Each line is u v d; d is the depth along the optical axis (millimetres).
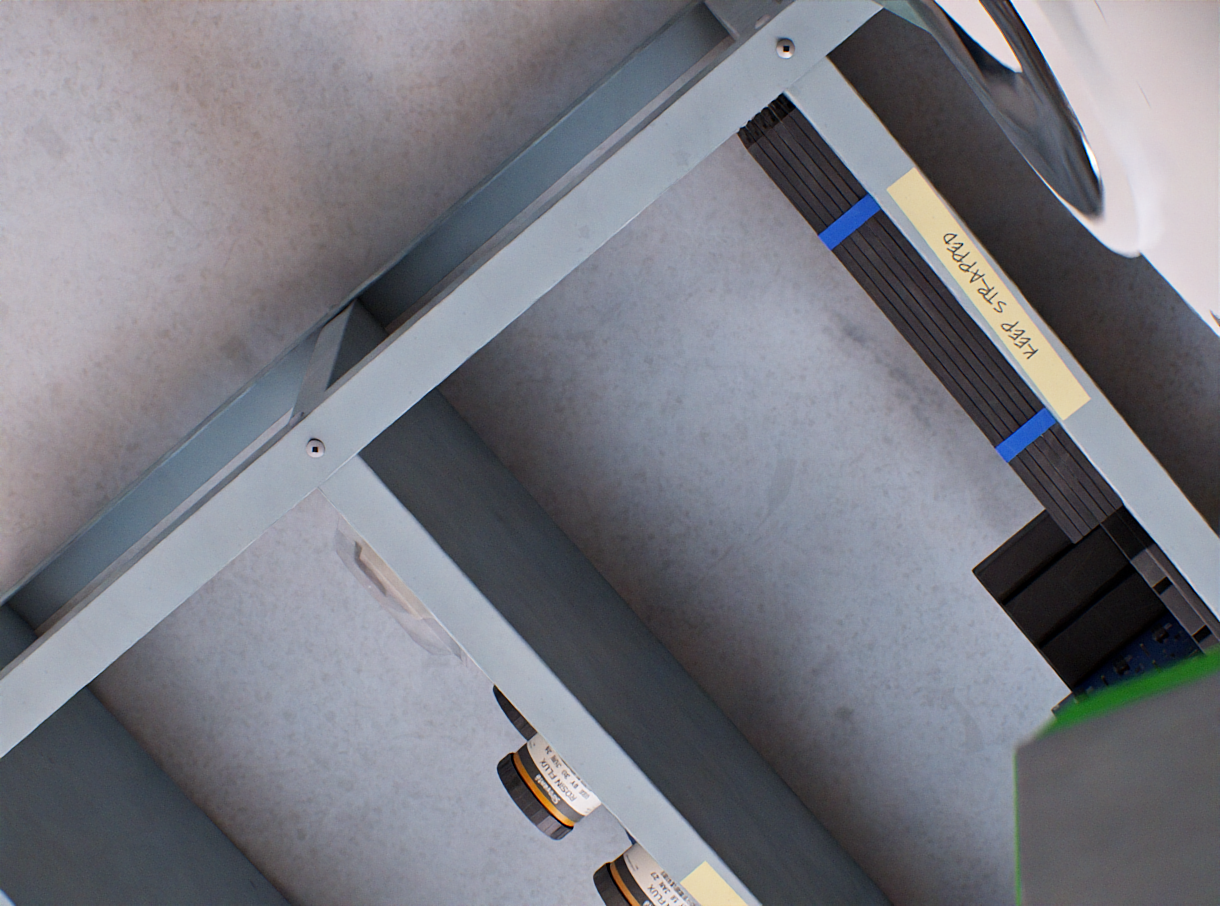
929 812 2196
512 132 2070
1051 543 1952
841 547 2146
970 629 2164
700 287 2099
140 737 2165
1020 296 1673
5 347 2095
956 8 124
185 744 2167
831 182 1872
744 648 2162
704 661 2163
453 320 1664
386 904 2200
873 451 2130
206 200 2075
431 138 2069
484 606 1706
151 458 2117
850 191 1706
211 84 2056
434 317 1663
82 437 2112
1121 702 95
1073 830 93
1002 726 2182
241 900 2088
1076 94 105
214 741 2167
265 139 2066
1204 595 1717
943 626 2162
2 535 2127
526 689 1718
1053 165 124
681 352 2110
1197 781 91
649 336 2106
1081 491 1738
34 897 1774
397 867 2194
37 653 1702
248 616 2146
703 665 2164
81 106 2057
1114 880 91
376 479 1687
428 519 1723
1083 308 2110
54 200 2072
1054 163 124
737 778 1995
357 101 2062
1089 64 102
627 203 1651
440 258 2067
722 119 1642
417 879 2196
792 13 1629
